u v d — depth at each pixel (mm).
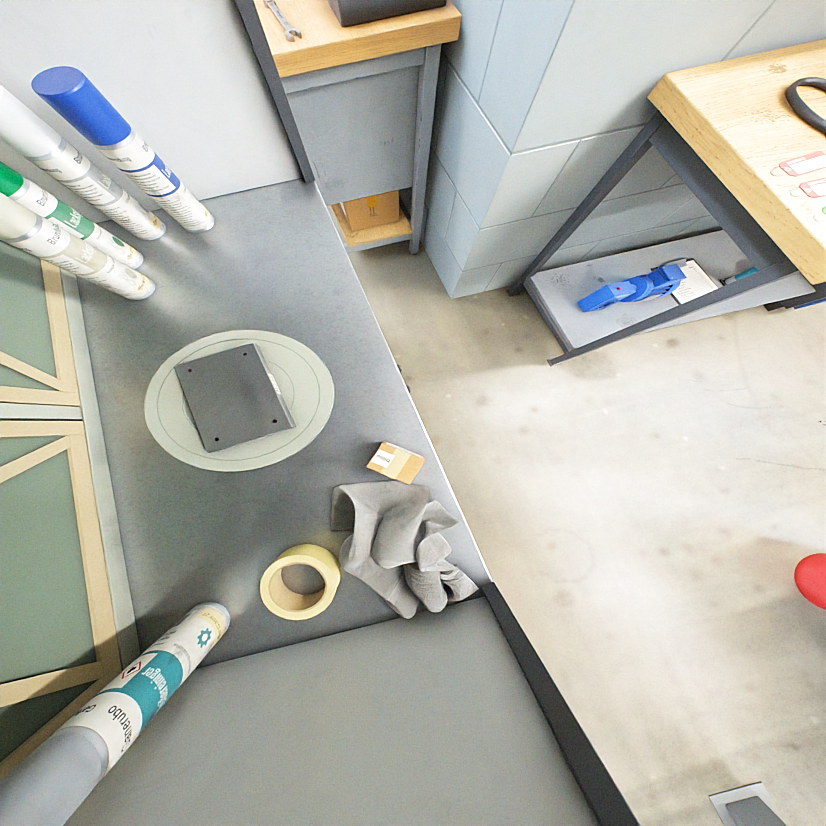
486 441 1220
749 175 483
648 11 439
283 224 483
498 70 578
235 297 455
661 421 1213
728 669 1011
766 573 1074
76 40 295
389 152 903
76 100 291
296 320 442
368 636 326
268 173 482
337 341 431
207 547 372
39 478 331
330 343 431
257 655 338
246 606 355
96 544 354
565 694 1011
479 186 796
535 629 1059
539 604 1077
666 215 1069
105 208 414
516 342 1317
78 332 438
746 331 1290
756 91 513
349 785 191
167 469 397
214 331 442
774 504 1126
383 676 269
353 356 425
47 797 176
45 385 376
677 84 524
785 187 465
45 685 269
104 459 398
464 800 171
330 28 591
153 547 374
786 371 1243
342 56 607
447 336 1335
